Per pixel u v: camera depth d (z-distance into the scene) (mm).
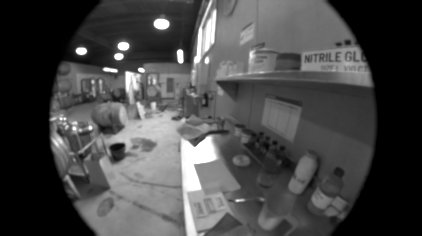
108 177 1085
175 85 8432
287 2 439
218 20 1704
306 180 330
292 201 329
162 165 1757
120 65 10753
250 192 391
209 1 2371
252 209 318
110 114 2361
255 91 886
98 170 1010
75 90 5805
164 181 1437
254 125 915
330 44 303
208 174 483
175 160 1931
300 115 503
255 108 897
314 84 255
